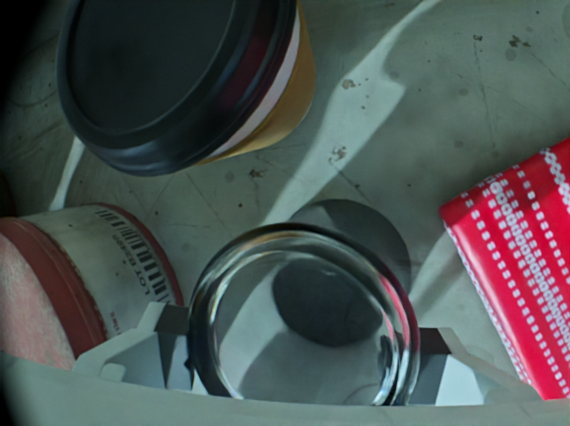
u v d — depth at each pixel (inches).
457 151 7.25
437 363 4.72
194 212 6.59
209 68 2.66
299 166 6.83
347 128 6.88
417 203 7.28
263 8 2.73
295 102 4.75
